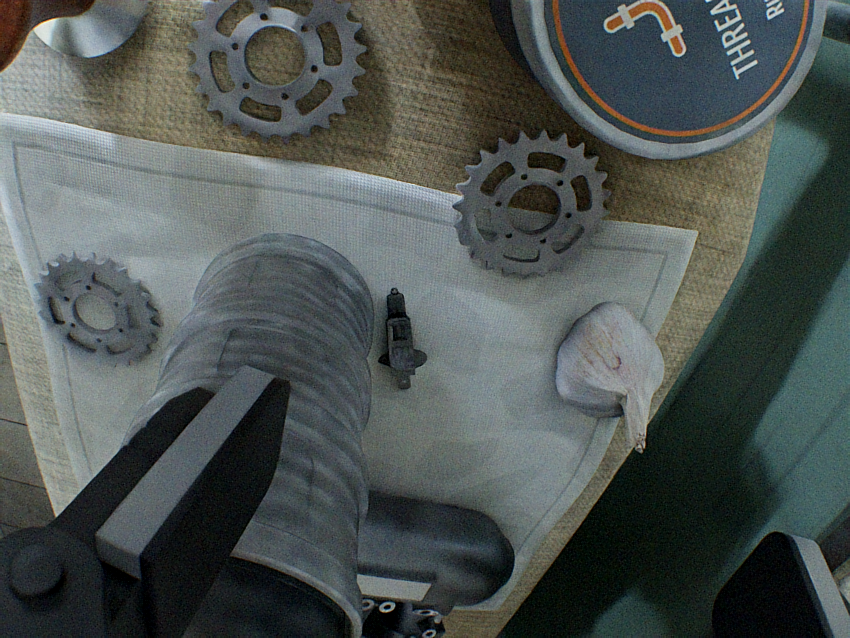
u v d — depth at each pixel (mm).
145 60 208
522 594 452
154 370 297
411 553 304
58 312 272
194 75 213
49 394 306
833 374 341
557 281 275
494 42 212
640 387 253
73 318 269
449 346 295
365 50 213
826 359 349
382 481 354
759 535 378
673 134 162
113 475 59
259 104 222
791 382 380
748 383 428
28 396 307
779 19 141
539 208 254
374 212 251
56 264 254
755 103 156
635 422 245
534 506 376
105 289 261
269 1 199
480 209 252
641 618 495
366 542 295
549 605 686
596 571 598
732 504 416
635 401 251
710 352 485
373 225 255
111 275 257
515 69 219
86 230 247
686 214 258
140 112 220
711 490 446
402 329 277
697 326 298
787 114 415
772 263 420
